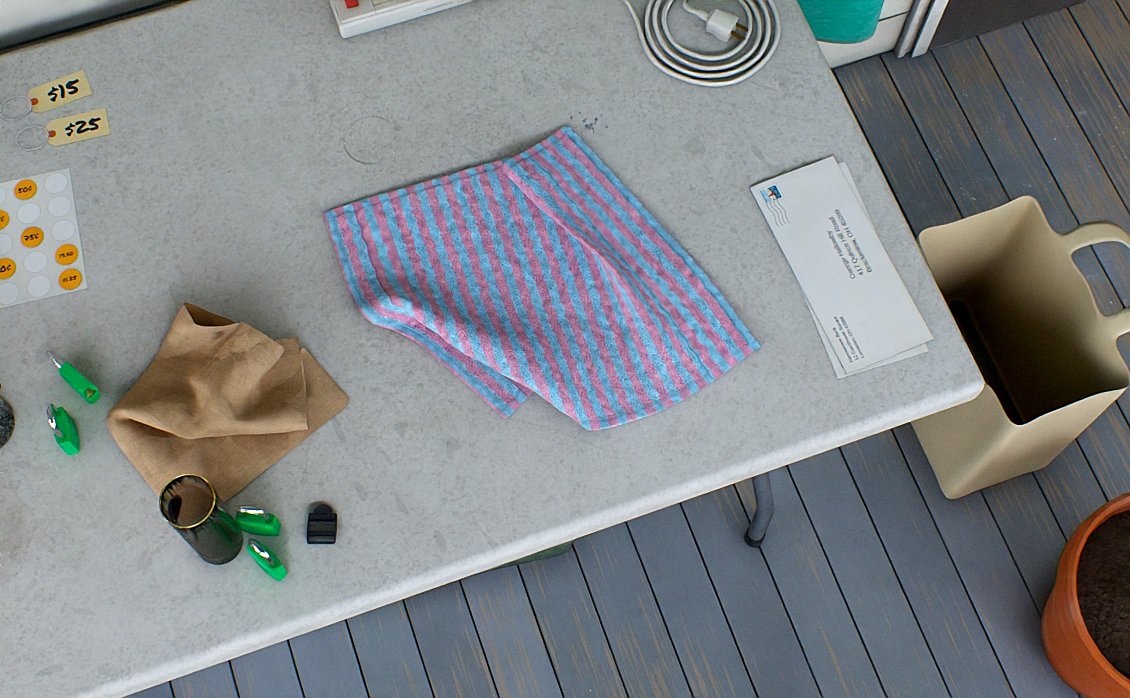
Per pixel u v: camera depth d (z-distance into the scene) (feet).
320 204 5.437
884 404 5.164
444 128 5.565
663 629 7.279
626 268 5.299
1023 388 7.578
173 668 4.802
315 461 5.062
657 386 5.164
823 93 5.642
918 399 5.173
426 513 4.996
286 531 4.967
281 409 5.014
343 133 5.552
